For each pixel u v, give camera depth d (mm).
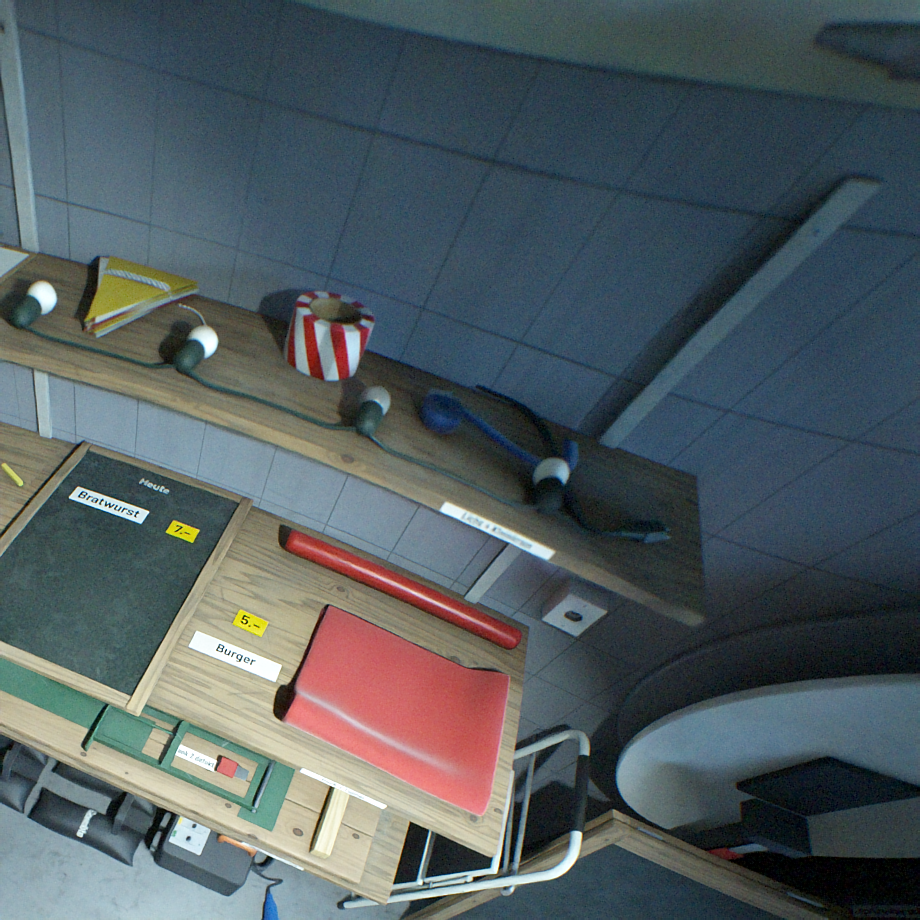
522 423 763
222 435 1068
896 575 761
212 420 718
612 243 605
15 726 1366
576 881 1239
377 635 1051
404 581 1070
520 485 698
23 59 684
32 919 1805
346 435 704
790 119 517
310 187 669
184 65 628
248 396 712
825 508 726
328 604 1088
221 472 1148
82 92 684
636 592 643
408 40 554
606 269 623
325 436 698
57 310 791
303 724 927
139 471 1193
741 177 546
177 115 664
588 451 750
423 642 1070
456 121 580
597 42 523
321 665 1009
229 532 1126
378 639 1046
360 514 1088
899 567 753
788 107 513
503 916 1505
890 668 844
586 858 1160
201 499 1169
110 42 639
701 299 615
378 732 959
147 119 679
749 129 526
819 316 598
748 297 595
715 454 723
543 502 651
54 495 1146
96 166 742
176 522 1130
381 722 976
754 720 869
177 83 642
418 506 1012
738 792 1013
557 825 1668
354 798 1351
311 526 1170
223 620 1052
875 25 442
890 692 748
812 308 595
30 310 738
